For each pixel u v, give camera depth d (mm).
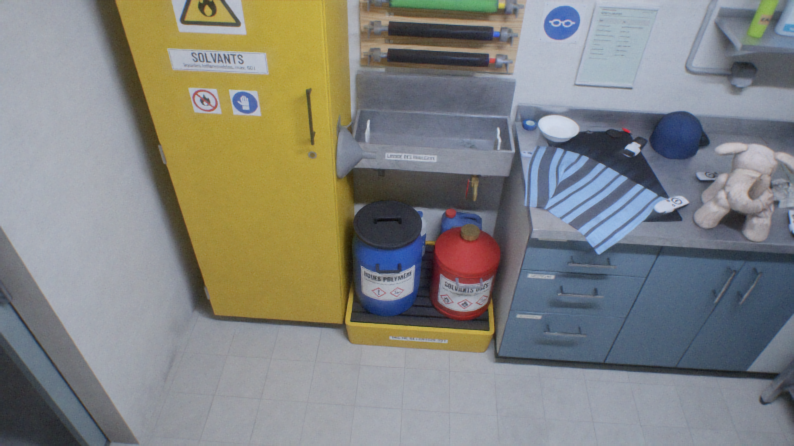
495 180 2583
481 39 2032
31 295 1572
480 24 2064
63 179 1624
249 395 2379
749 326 2185
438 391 2415
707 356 2337
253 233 2190
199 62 1694
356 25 2116
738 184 1754
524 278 2075
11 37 1374
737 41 1851
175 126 1863
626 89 2224
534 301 2162
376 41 2137
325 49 1658
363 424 2297
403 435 2267
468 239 2287
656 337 2269
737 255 1925
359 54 2197
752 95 2203
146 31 1636
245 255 2281
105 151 1838
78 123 1679
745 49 1833
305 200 2054
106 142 1840
